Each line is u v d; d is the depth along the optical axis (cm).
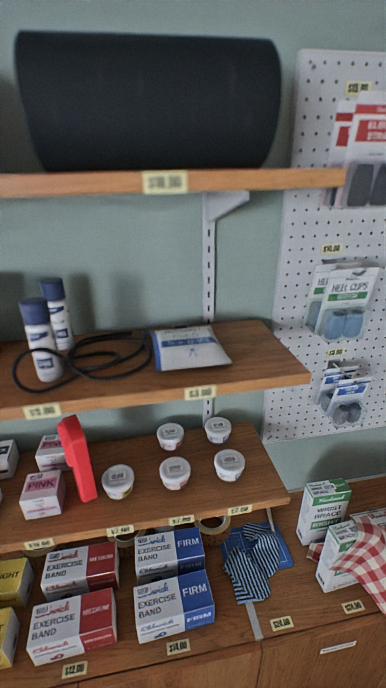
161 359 56.0
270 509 100.7
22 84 34.3
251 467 75.0
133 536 94.0
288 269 71.1
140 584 82.3
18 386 48.6
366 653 81.8
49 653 67.7
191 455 78.7
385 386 91.5
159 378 53.9
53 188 36.4
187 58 36.5
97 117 36.8
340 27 55.3
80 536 62.2
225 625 74.5
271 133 40.9
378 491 105.5
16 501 68.2
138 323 72.9
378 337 83.4
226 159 43.4
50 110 35.7
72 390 51.3
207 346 58.4
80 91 35.3
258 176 39.4
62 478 68.9
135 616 70.0
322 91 57.4
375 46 57.4
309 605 77.6
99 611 70.9
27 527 62.9
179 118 38.1
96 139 38.3
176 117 38.0
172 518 64.2
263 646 71.2
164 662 69.6
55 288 58.5
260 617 75.7
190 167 44.4
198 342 60.0
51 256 63.7
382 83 58.4
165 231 65.3
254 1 52.0
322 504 83.3
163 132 38.9
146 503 67.2
